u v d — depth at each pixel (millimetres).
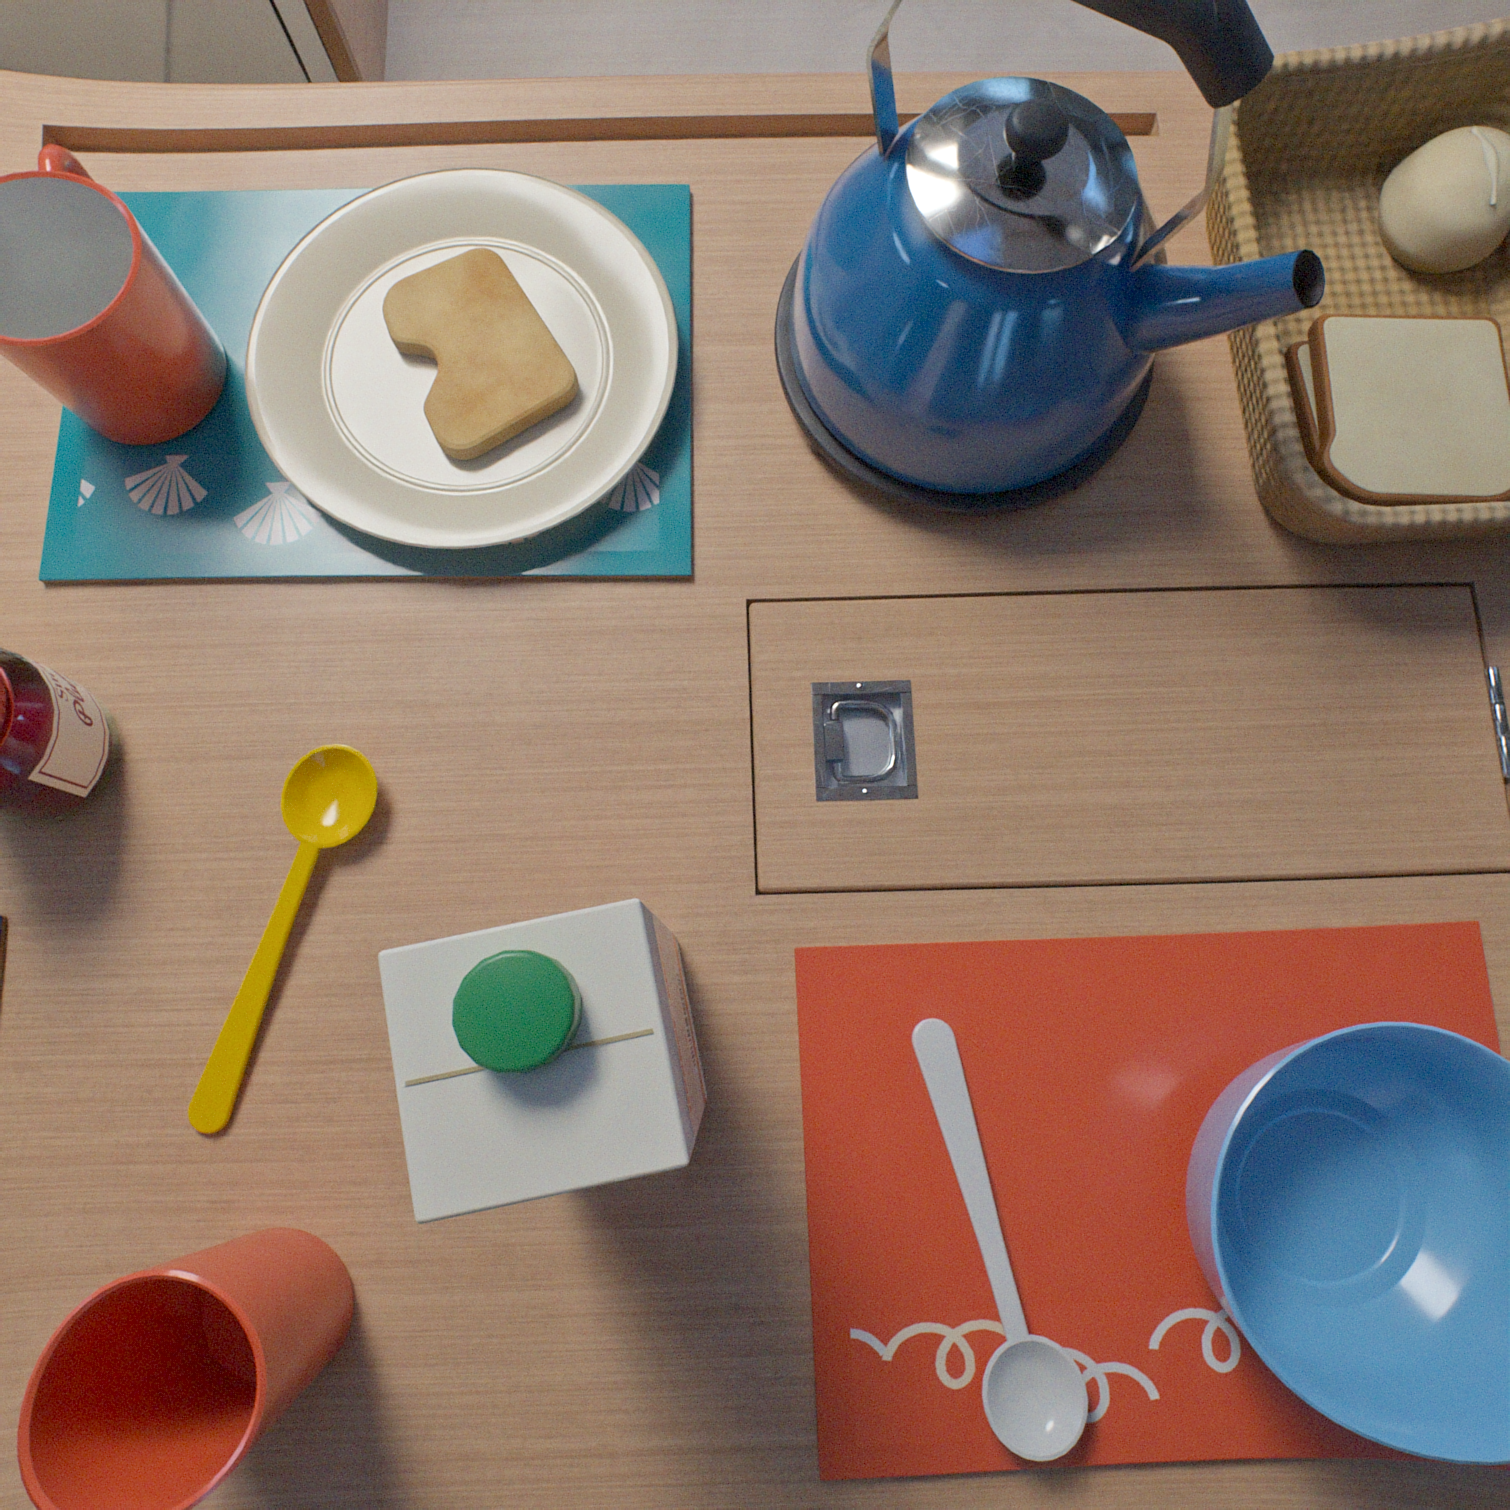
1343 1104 469
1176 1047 480
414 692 514
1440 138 537
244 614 521
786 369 532
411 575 522
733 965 490
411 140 592
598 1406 452
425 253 550
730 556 531
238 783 504
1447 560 535
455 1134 288
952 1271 460
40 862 496
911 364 458
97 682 513
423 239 550
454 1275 462
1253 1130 467
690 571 524
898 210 436
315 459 519
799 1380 455
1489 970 494
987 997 484
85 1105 474
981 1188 459
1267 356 485
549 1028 281
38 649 516
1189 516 538
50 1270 460
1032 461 494
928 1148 470
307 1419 449
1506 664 524
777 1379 455
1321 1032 482
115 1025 481
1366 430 515
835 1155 469
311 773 496
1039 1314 457
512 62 1485
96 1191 467
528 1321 458
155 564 521
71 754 466
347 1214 466
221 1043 474
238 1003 476
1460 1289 444
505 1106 290
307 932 491
